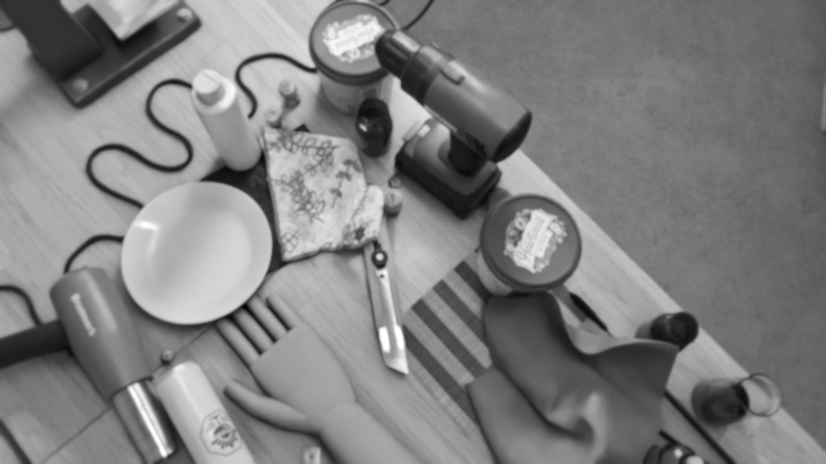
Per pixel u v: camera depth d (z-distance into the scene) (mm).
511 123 657
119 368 719
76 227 830
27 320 792
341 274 828
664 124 1936
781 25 2066
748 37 2045
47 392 767
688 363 814
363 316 813
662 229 1834
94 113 879
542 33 2012
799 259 1827
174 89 896
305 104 898
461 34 1997
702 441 786
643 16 2050
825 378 1727
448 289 827
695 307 1770
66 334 738
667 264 1803
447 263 839
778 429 795
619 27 2033
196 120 883
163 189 851
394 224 851
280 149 862
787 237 1845
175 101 890
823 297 1796
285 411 744
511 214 742
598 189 1862
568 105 1940
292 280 823
